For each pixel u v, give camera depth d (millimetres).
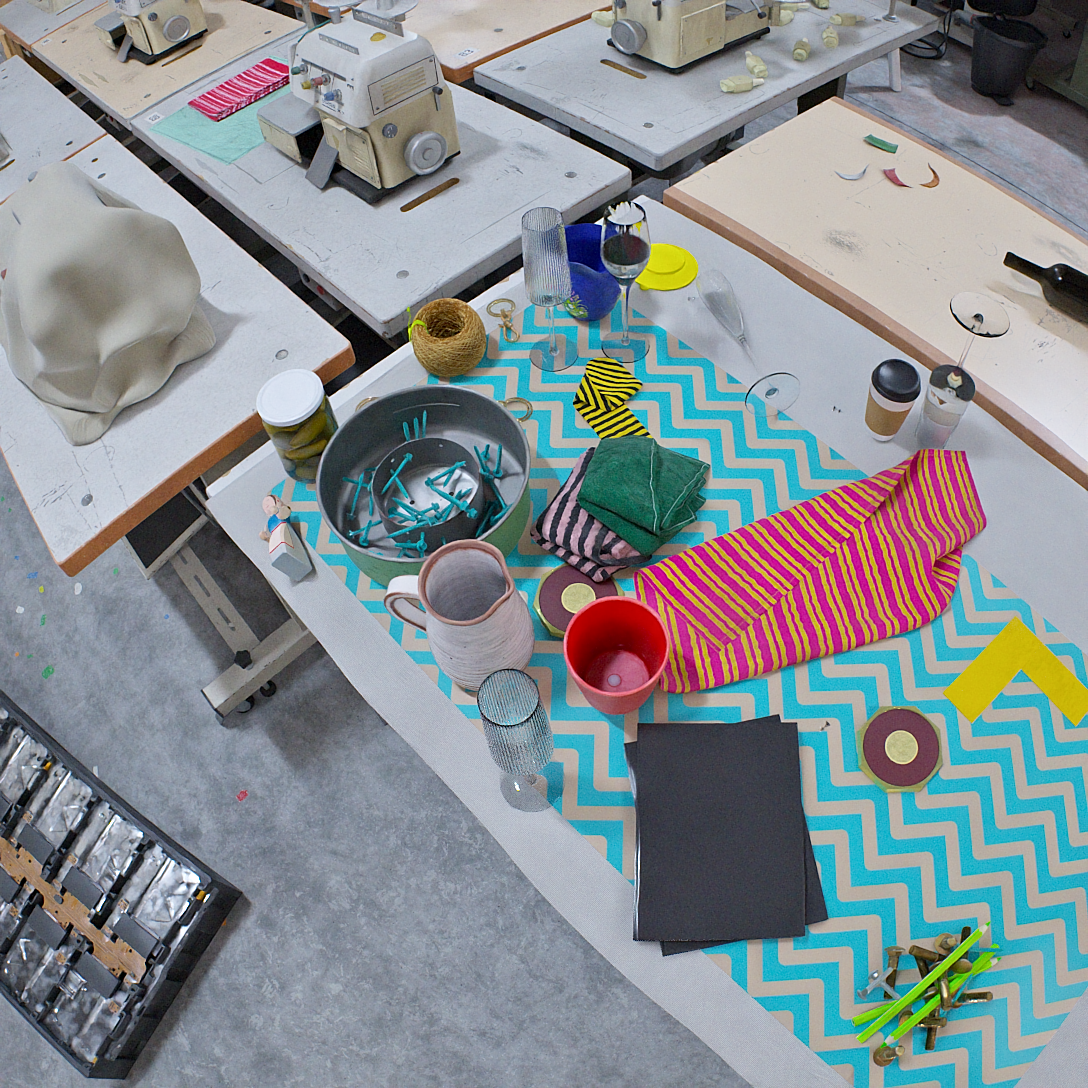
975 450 1089
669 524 1007
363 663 984
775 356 1192
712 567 1016
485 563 891
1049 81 2916
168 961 1395
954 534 998
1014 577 987
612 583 1010
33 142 1820
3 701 1654
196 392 1258
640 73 1681
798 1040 736
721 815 849
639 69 1689
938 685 922
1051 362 1197
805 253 1338
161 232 1150
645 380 1178
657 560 1031
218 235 1470
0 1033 1392
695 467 1080
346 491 1106
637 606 898
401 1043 1420
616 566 1006
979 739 883
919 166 1473
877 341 1193
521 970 1490
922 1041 717
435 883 1588
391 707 954
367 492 1107
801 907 791
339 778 1709
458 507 1085
